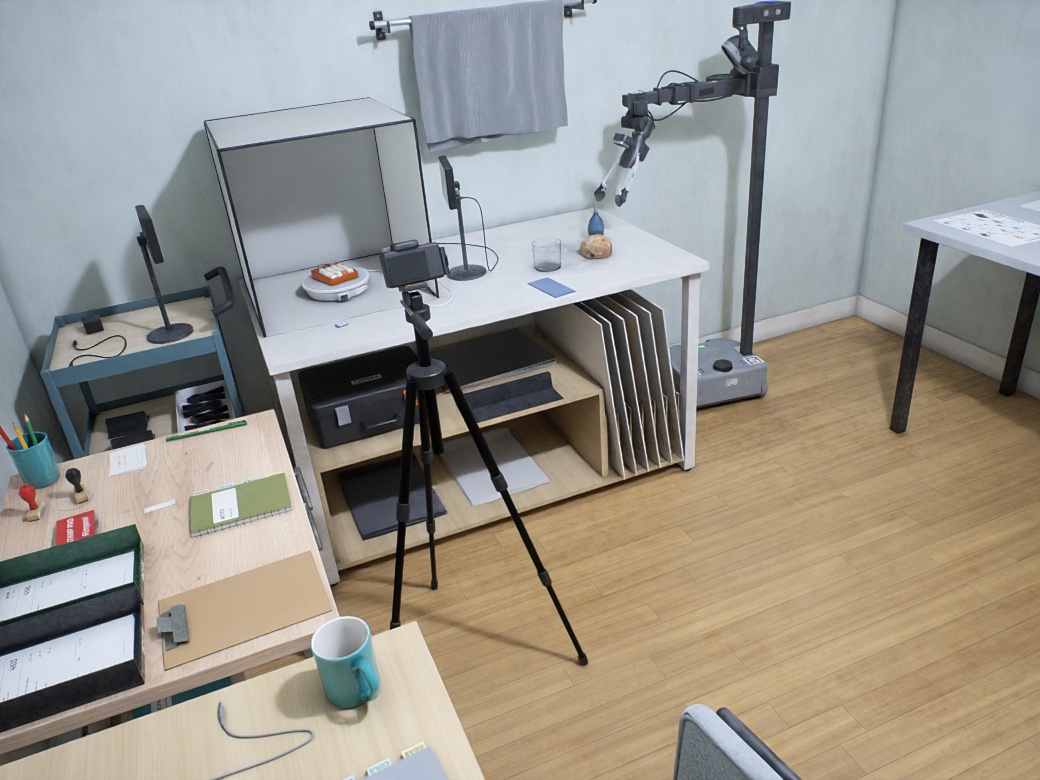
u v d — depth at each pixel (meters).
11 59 2.169
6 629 1.226
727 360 3.106
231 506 1.522
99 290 2.494
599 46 2.777
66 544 1.394
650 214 3.137
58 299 2.460
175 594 1.329
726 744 0.823
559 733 1.904
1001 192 2.951
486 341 2.868
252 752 1.047
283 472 1.626
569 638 2.163
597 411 2.582
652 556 2.422
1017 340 2.942
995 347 3.138
